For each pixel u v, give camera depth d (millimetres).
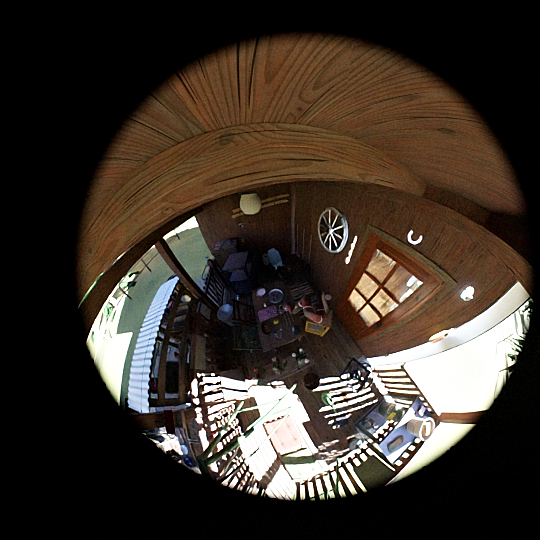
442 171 146
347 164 215
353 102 53
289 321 1553
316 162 189
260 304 1737
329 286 2413
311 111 84
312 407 968
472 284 282
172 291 895
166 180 78
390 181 308
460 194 229
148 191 63
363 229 1234
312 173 204
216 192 146
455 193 272
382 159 231
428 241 593
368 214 1098
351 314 1843
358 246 1389
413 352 754
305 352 1233
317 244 2447
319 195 1844
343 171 226
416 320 763
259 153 137
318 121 113
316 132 141
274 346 1241
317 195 1900
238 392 859
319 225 2076
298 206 2841
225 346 1590
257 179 168
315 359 1631
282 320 1556
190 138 61
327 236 1912
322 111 83
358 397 1035
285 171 180
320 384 1278
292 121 111
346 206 1367
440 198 401
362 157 211
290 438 426
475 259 255
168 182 82
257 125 99
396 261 917
